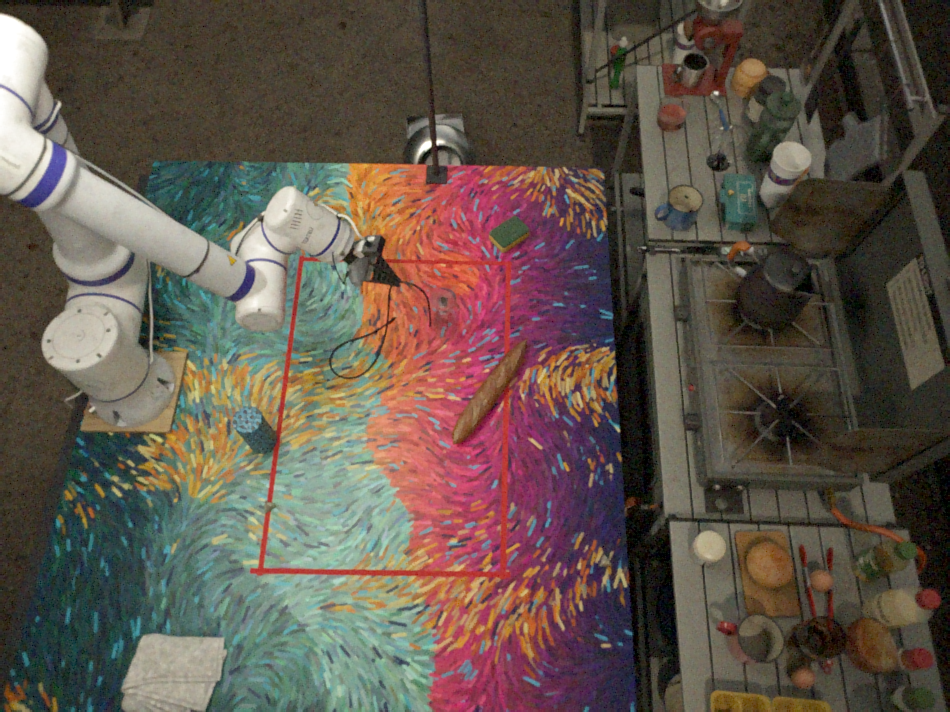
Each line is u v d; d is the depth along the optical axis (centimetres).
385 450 177.6
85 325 159.0
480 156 311.9
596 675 155.5
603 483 173.7
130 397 171.3
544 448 177.6
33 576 165.4
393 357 188.5
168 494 173.2
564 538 168.1
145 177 215.0
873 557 145.8
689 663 146.9
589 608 161.4
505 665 156.5
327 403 183.1
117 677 155.9
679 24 321.2
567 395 183.6
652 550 200.0
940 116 153.1
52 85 331.3
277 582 164.2
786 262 162.5
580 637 158.8
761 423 165.1
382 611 161.4
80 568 165.8
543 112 322.6
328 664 156.7
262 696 154.1
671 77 211.4
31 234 295.6
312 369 187.2
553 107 323.8
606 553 166.6
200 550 167.4
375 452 177.4
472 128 318.8
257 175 214.7
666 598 191.8
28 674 156.2
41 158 115.8
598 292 196.7
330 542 168.0
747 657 141.0
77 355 155.8
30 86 118.2
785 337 175.1
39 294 283.3
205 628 160.1
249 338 191.2
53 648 158.4
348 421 180.9
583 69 309.7
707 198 197.3
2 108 112.2
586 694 153.9
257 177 214.3
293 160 311.1
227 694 154.3
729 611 151.2
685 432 175.6
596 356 188.3
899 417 155.7
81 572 165.4
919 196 150.1
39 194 117.7
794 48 338.6
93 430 178.9
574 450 177.3
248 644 158.6
